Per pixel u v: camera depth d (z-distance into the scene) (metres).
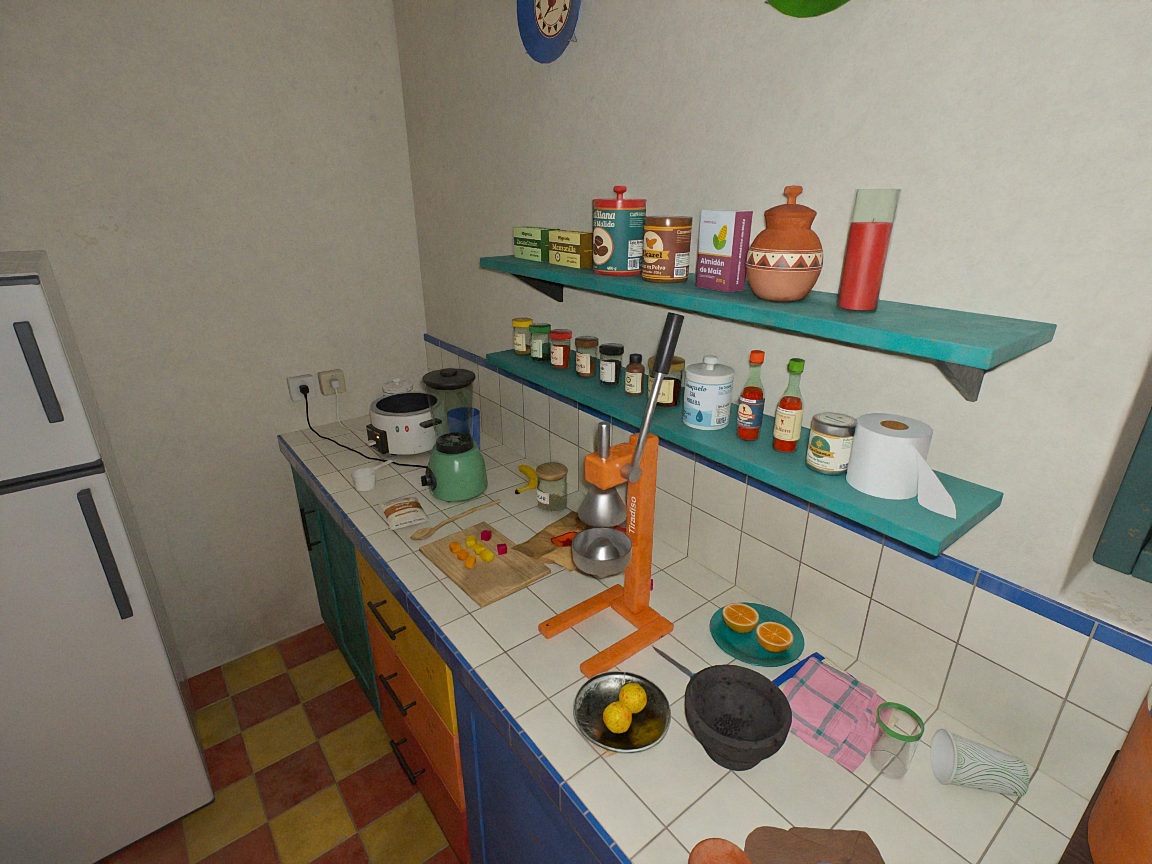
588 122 1.439
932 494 0.894
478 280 2.041
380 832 1.772
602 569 1.122
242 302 2.048
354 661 2.183
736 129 1.131
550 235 1.421
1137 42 0.701
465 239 2.045
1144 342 0.756
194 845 1.742
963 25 0.823
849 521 1.125
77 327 1.803
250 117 1.908
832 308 0.921
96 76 1.669
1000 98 0.810
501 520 1.679
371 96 2.103
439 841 1.747
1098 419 0.808
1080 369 0.811
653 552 1.534
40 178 1.661
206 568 2.240
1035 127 0.789
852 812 0.903
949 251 0.899
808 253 0.920
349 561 1.827
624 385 1.401
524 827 1.174
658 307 1.400
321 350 2.257
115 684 1.547
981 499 0.895
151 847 1.739
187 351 1.993
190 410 2.050
